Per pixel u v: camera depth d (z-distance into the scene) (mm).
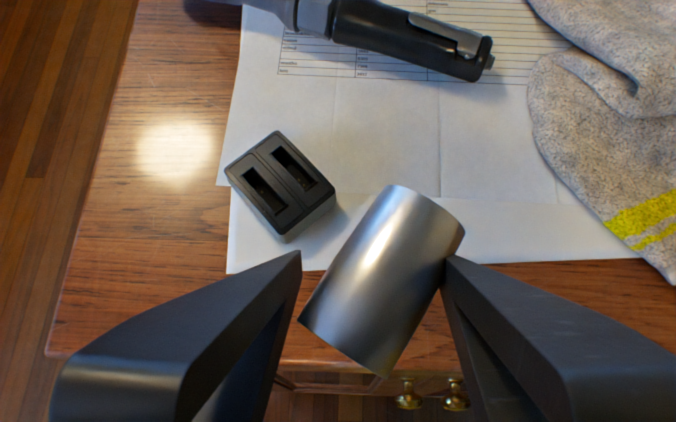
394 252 127
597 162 303
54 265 1260
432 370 272
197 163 326
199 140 333
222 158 326
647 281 288
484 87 346
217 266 296
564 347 77
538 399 77
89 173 1369
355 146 328
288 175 294
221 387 111
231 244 302
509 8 375
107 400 70
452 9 376
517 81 347
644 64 280
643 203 296
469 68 327
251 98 346
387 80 350
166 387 70
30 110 1459
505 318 89
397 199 134
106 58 1535
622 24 309
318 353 274
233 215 310
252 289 107
